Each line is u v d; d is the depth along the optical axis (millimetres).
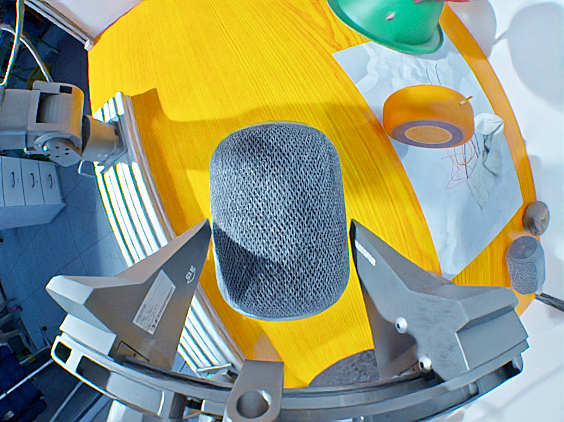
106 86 274
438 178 257
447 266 264
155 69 268
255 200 95
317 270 95
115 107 247
